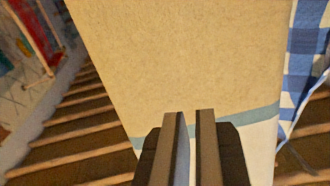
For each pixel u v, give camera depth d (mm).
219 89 317
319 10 335
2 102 3299
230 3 251
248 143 392
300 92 439
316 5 334
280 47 295
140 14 245
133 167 2810
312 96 3056
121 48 264
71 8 240
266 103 343
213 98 325
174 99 317
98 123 3879
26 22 3498
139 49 268
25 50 3800
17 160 3363
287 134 526
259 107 346
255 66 302
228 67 298
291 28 367
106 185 2647
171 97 314
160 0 240
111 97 312
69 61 5970
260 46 286
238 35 274
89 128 3597
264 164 433
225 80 309
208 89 315
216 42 275
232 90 321
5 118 3275
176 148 59
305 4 339
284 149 2523
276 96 343
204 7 250
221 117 349
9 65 3353
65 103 4645
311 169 2109
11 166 3253
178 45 271
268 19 267
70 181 2866
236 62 295
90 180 2680
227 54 287
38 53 3485
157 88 303
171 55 277
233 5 252
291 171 2283
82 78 5958
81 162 3121
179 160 60
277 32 278
